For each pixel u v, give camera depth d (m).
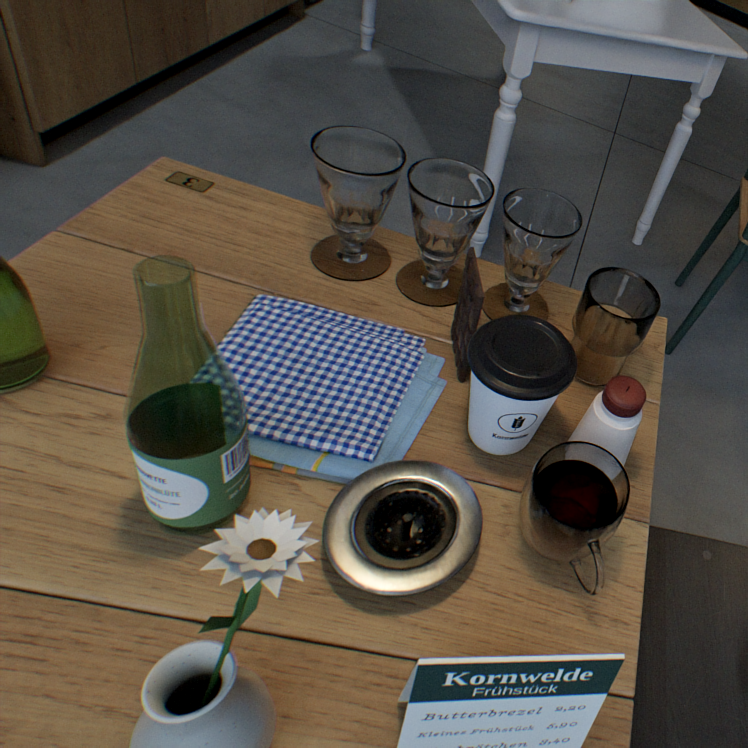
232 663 0.313
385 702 0.428
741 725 0.774
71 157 1.567
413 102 2.348
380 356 0.609
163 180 0.676
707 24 1.871
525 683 0.337
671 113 3.192
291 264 0.662
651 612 0.833
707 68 1.832
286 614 0.442
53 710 0.365
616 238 2.224
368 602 0.467
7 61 1.353
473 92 2.574
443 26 2.903
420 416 0.591
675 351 1.917
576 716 0.367
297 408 0.539
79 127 1.646
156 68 1.749
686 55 1.766
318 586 0.461
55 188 1.485
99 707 0.373
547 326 0.569
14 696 0.363
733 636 0.852
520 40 1.462
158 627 0.410
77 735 0.362
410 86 2.420
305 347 0.583
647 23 1.661
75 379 0.499
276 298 0.619
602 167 2.541
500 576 0.517
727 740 0.756
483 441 0.581
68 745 0.358
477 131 2.375
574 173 2.426
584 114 2.814
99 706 0.374
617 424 0.570
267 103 2.015
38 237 1.379
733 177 2.938
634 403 0.562
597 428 0.574
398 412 0.581
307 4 2.566
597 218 2.268
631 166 2.639
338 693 0.422
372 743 0.410
